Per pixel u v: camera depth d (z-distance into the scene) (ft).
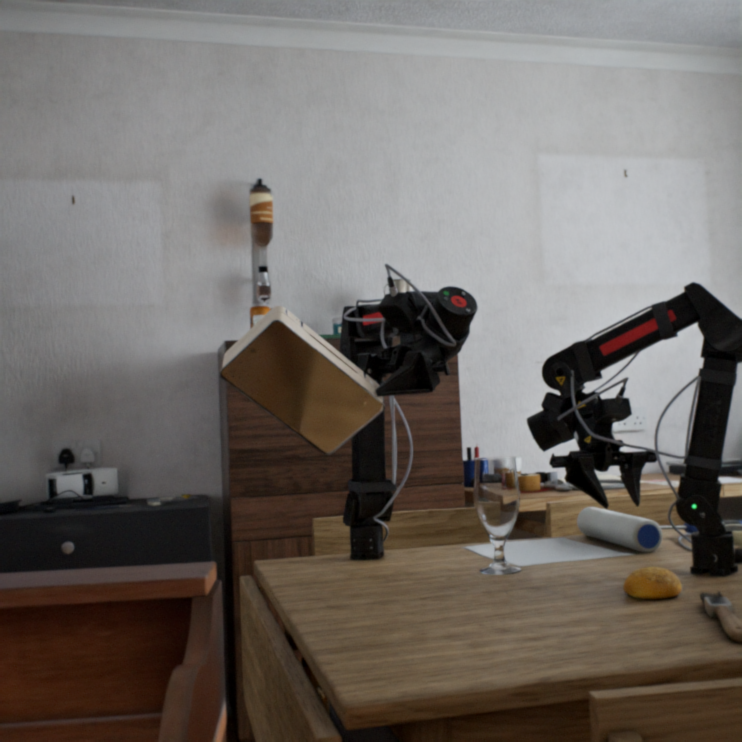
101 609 2.511
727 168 11.590
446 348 4.250
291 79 10.255
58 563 8.143
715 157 11.555
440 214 10.605
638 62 11.321
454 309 4.112
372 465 5.157
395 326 4.190
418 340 4.174
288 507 8.688
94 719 2.481
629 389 11.082
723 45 11.325
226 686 9.722
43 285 9.485
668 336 4.402
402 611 3.808
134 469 9.610
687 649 3.050
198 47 10.016
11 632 2.487
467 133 10.742
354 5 9.789
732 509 11.342
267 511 8.637
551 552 5.157
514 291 10.781
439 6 9.899
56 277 9.521
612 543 5.409
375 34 10.419
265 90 10.175
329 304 10.223
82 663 2.499
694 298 4.312
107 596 2.342
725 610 3.364
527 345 10.785
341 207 10.317
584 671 2.848
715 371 4.308
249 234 10.044
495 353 10.680
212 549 9.763
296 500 8.710
